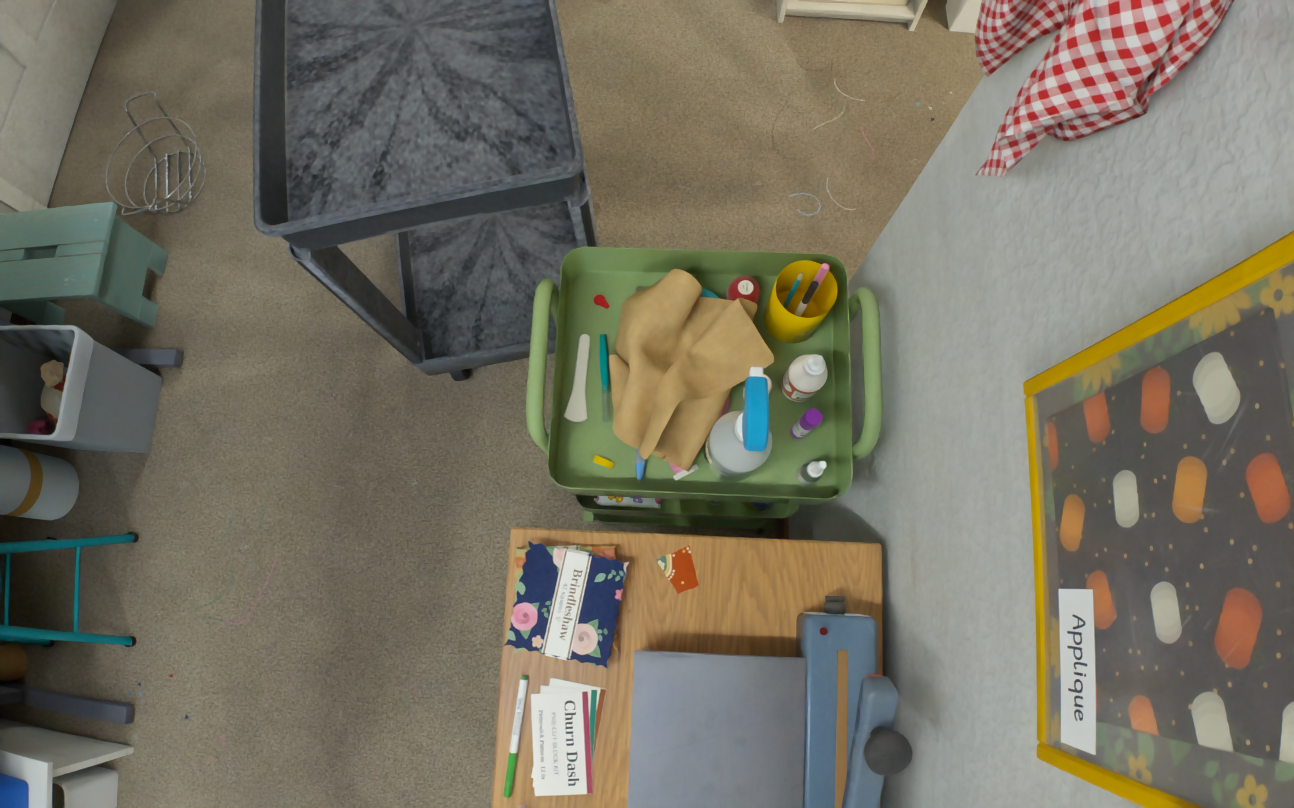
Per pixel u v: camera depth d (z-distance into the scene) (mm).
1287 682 221
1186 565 287
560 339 923
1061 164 491
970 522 638
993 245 606
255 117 906
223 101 1905
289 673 1571
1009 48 496
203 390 1722
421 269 1567
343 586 1608
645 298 904
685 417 901
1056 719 390
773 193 1774
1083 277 465
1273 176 290
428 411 1688
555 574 820
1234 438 262
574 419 938
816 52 1860
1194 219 351
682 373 883
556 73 983
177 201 1758
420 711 1545
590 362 960
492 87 982
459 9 1015
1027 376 543
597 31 1897
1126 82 326
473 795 1504
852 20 1880
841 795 725
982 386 625
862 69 1844
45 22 1730
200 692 1567
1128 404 336
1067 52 341
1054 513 411
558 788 797
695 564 847
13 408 1503
